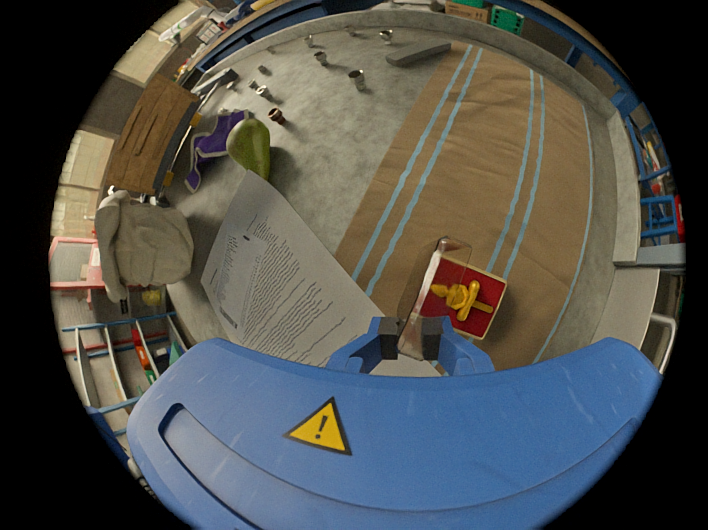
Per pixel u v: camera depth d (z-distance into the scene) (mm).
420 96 146
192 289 238
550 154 110
